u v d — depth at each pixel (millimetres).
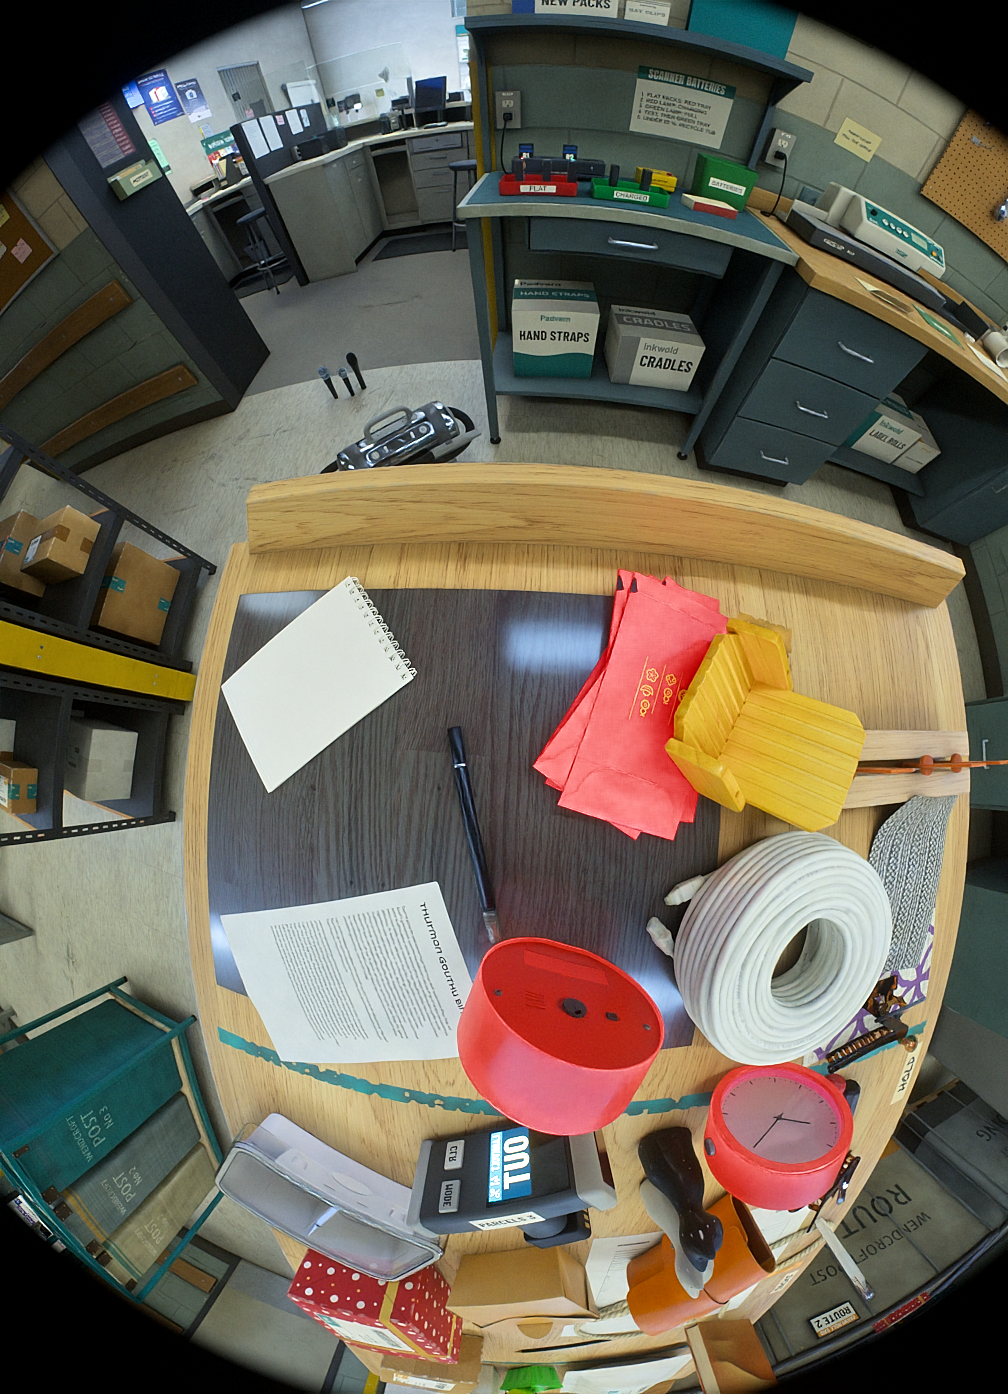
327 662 236
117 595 820
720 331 902
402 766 231
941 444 929
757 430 958
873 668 246
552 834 224
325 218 1211
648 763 216
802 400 791
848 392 703
